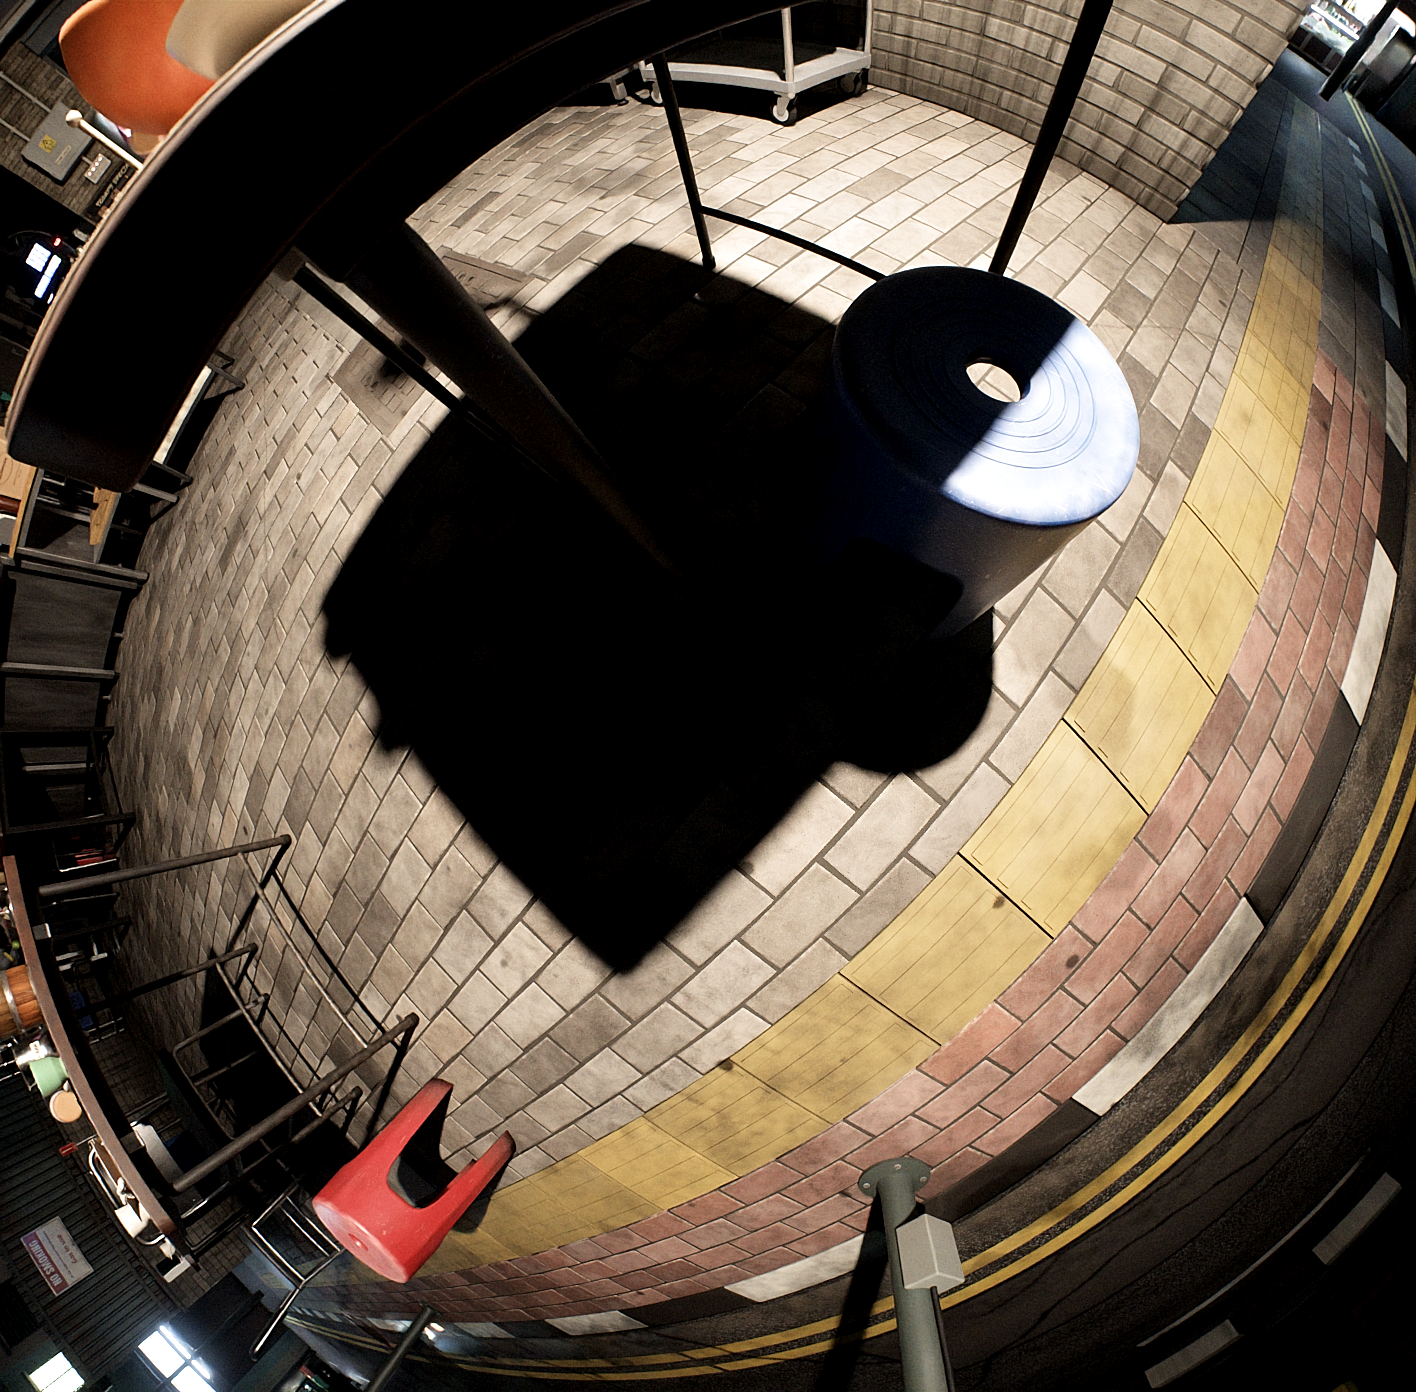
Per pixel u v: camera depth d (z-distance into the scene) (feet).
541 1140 2.507
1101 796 2.137
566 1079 2.500
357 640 2.899
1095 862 2.106
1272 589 1.939
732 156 2.734
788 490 2.480
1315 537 1.843
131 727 3.923
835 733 2.383
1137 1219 1.611
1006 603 2.277
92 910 4.262
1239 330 1.959
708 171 2.750
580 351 2.755
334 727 2.913
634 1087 2.422
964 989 2.187
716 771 2.458
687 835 2.460
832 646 2.412
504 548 2.716
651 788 2.509
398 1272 1.072
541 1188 2.474
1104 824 2.122
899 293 0.951
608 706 2.556
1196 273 2.029
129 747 3.948
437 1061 2.662
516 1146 2.524
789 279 2.558
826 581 2.422
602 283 2.774
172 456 4.184
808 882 2.358
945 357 0.936
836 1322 1.957
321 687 2.952
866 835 2.329
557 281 2.851
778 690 2.430
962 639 2.306
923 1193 2.056
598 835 2.533
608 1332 2.299
